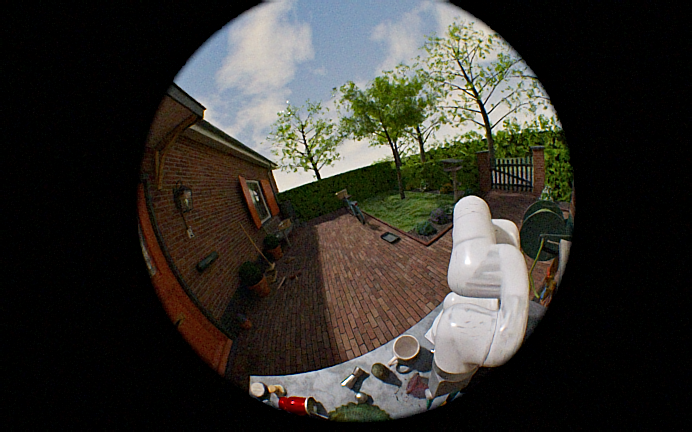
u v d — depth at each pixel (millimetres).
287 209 4834
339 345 836
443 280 1223
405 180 6463
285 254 3028
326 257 2497
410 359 211
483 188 3018
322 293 1583
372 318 1078
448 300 235
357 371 225
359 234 3111
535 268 545
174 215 655
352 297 1423
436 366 74
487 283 98
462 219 189
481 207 175
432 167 4585
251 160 3328
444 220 2313
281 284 1899
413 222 2817
